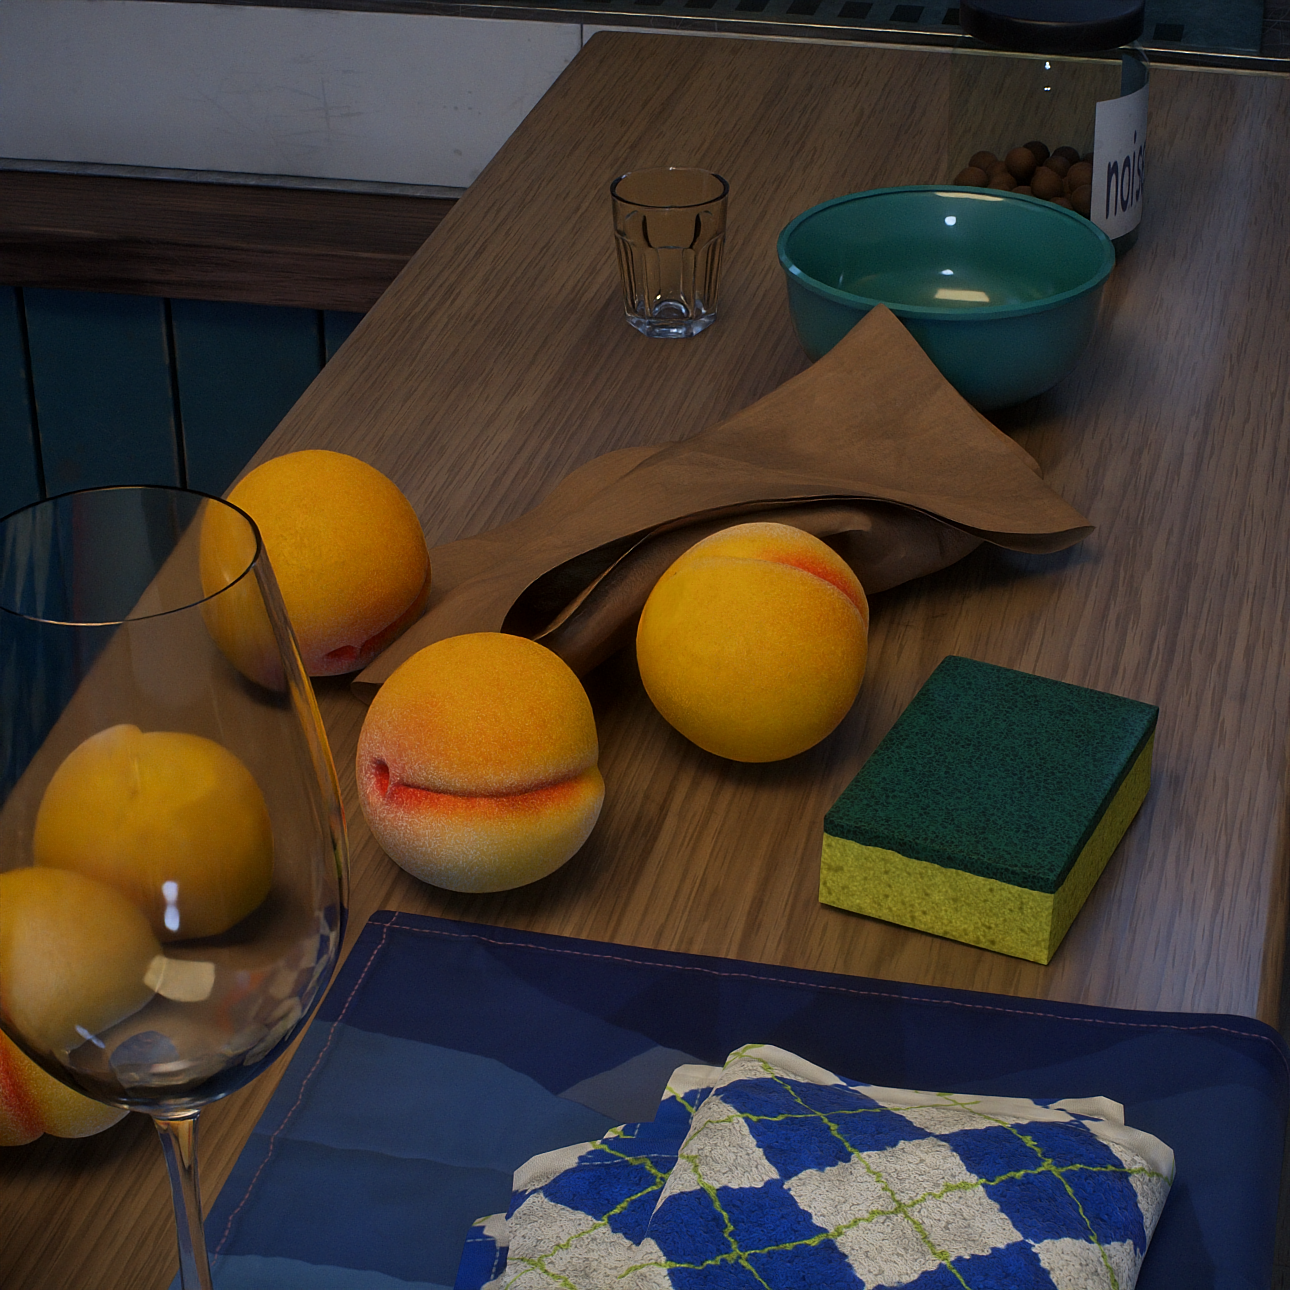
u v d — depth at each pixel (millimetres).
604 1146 726
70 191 1790
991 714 885
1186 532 1057
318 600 930
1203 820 893
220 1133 770
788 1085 745
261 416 1788
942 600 1015
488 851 828
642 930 848
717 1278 667
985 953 836
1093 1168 713
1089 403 1152
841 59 1518
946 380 1069
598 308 1238
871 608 1011
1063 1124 732
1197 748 929
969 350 1090
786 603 884
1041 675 970
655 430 1135
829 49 1532
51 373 1808
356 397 1165
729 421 1065
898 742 871
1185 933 842
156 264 1731
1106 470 1101
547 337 1213
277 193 1779
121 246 1730
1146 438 1124
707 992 820
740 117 1442
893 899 842
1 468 1851
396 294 1254
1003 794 849
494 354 1199
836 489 993
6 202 1776
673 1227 677
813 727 896
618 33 1559
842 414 1062
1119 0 1242
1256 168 1377
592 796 845
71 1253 728
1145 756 885
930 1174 701
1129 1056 791
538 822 830
